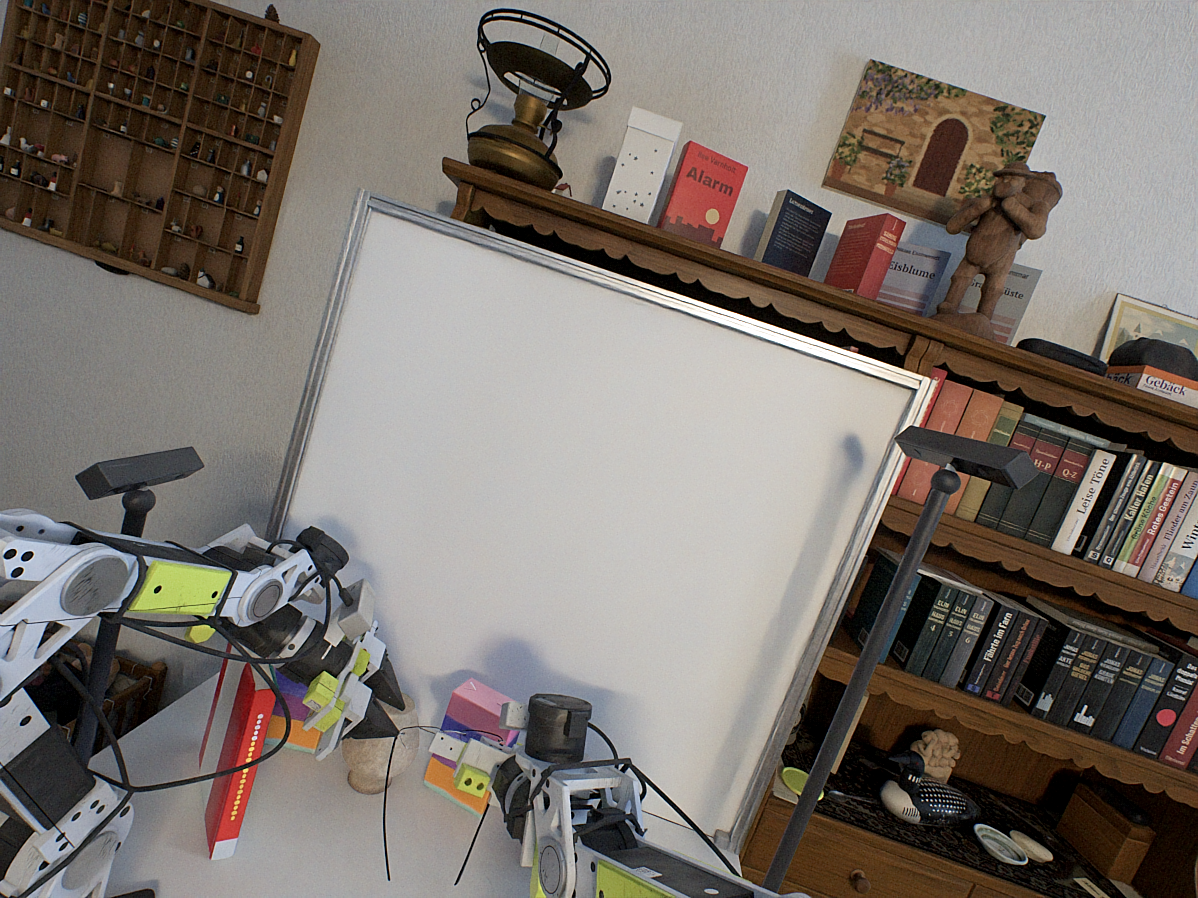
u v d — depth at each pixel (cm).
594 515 91.9
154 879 62.7
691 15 134.9
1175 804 126.3
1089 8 129.2
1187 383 106.0
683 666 93.4
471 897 72.5
